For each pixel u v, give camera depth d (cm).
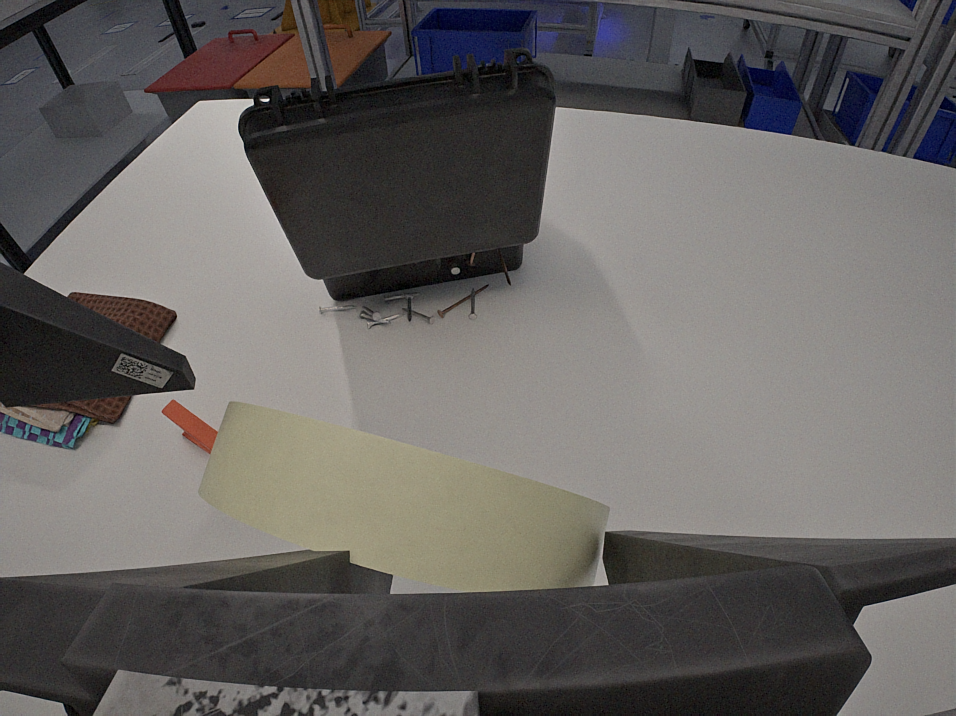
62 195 170.4
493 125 33.2
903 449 39.1
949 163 113.7
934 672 28.5
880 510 36.2
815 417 41.8
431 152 34.2
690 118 117.7
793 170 64.4
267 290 54.7
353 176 34.7
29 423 43.8
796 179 63.1
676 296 51.1
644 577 9.1
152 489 40.8
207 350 50.0
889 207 59.3
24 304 12.6
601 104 124.3
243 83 129.3
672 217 58.8
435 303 52.1
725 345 47.0
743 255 54.4
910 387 42.8
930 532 34.6
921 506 35.9
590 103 124.8
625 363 46.4
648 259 54.6
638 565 9.5
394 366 47.5
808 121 120.8
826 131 128.5
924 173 64.3
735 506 37.6
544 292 52.3
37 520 39.1
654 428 42.2
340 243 40.5
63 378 14.8
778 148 67.8
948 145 111.6
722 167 65.0
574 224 58.6
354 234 39.9
